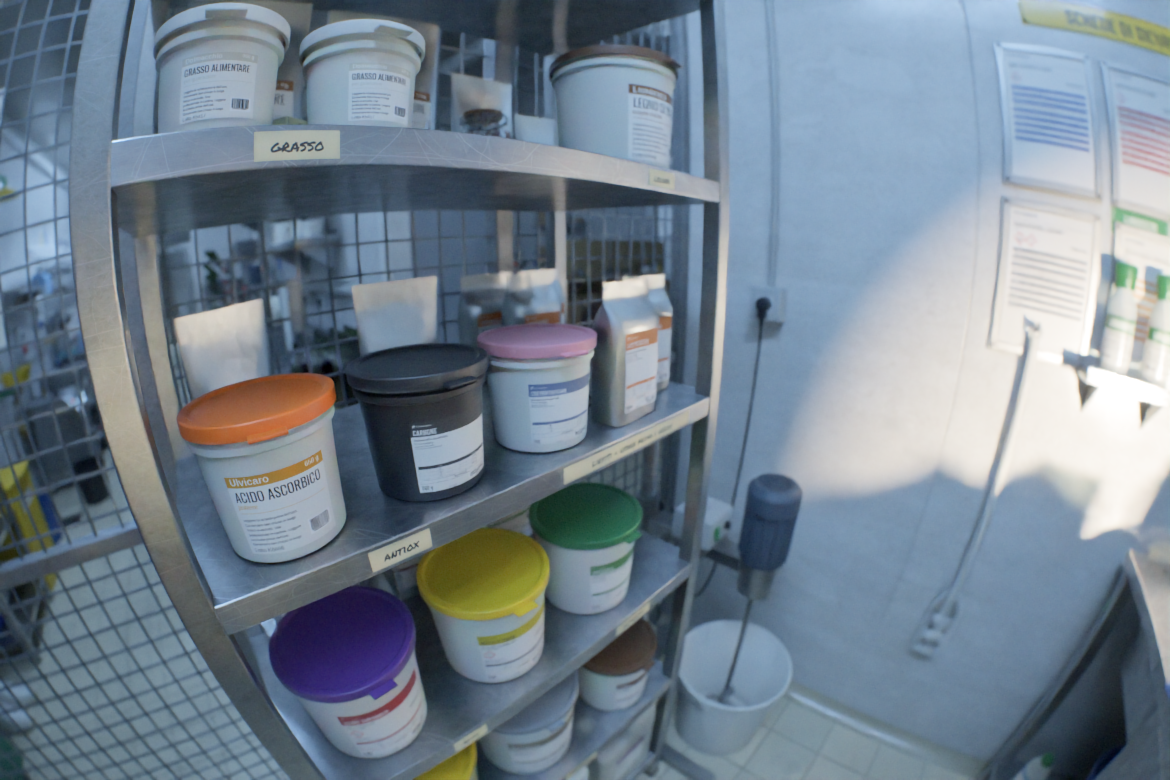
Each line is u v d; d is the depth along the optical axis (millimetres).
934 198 784
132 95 339
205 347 392
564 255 890
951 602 880
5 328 290
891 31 711
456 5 534
